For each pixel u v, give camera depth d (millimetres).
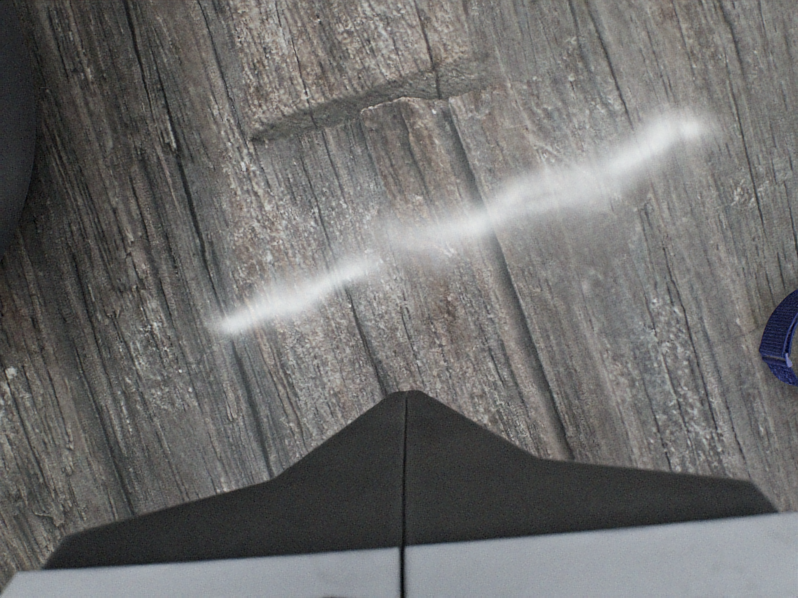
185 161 373
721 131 368
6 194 284
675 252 374
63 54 368
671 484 66
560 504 64
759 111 367
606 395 381
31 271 379
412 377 382
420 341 380
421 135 370
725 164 370
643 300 377
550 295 377
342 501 69
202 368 382
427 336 380
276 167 372
